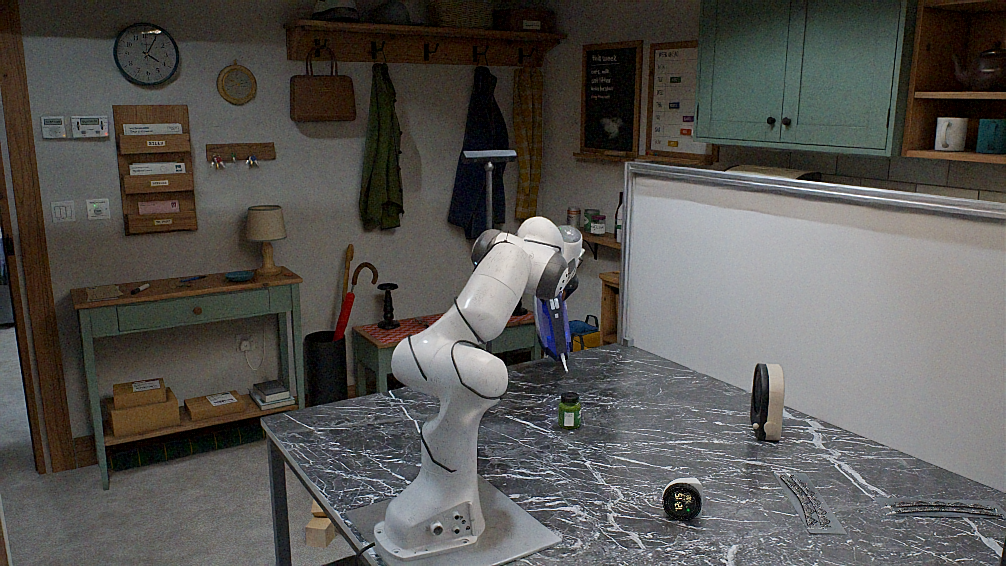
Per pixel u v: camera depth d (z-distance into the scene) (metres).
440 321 1.502
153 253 3.332
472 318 1.494
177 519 2.926
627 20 3.582
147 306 3.080
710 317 2.412
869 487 1.738
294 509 3.010
